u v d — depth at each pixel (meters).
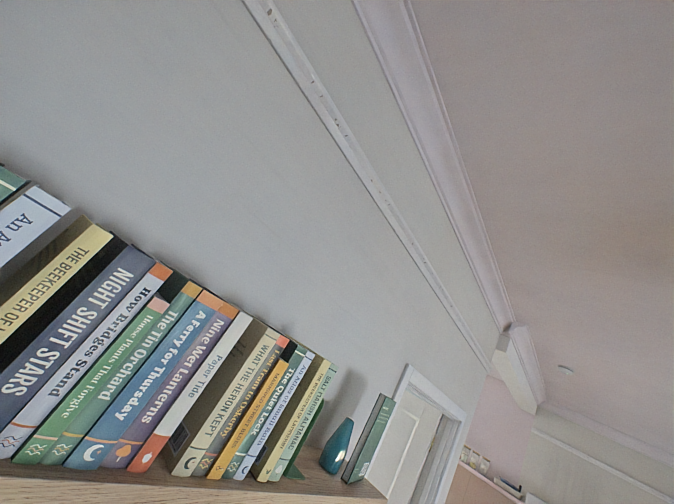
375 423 0.838
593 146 0.885
